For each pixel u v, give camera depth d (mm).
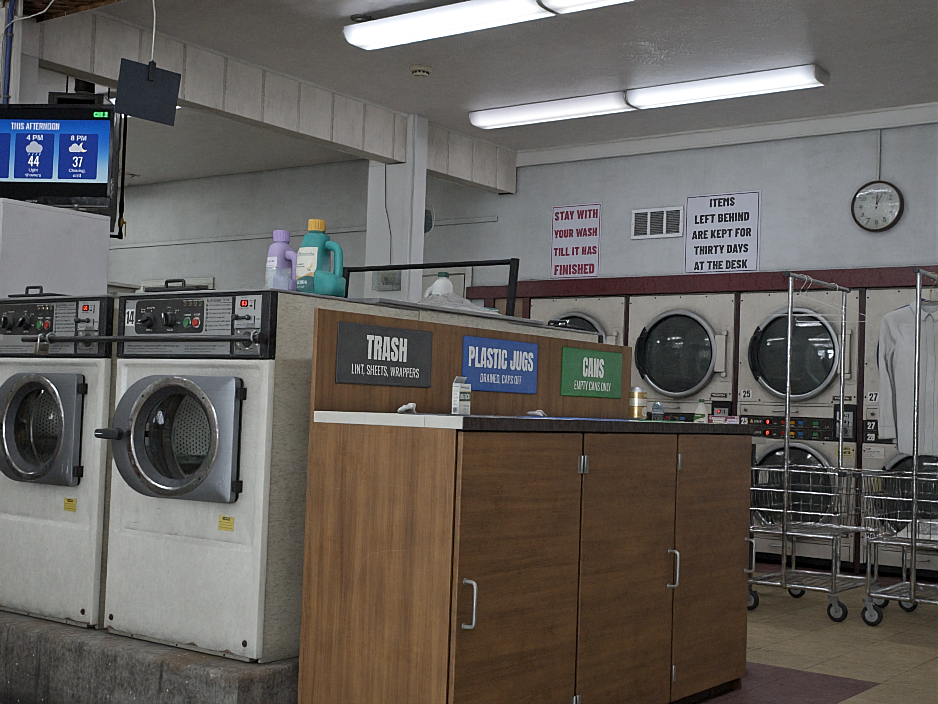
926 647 5434
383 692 3186
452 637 3073
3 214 5036
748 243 8547
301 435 3564
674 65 7200
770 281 8398
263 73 7558
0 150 5559
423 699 3108
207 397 3538
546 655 3397
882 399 6117
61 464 3944
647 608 3855
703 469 4164
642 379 8956
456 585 3075
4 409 4135
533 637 3345
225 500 3490
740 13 6238
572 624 3504
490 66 7357
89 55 6551
